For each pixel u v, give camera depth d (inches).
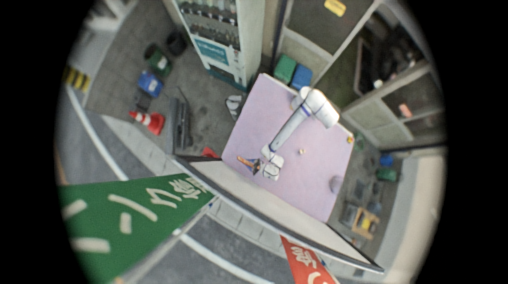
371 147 88.75
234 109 67.96
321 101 28.26
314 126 59.52
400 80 35.97
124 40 55.06
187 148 89.37
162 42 87.56
